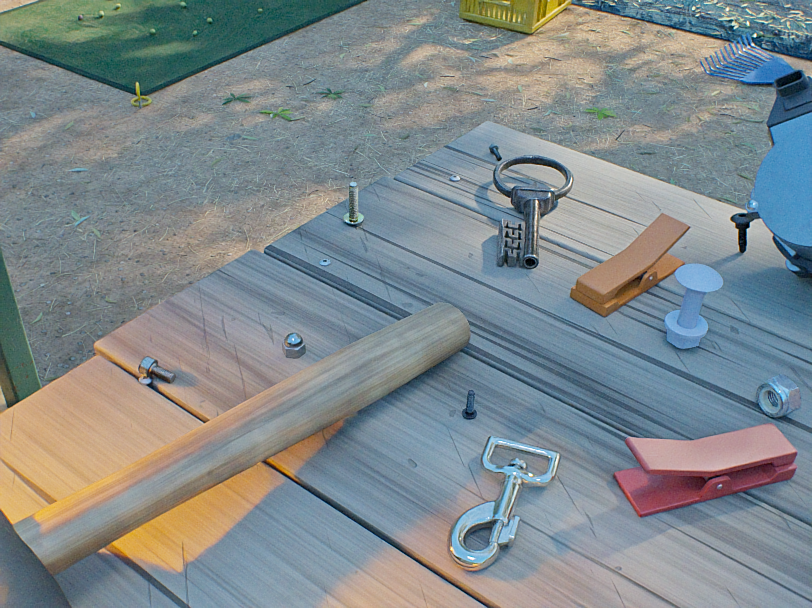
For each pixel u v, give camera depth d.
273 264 0.545
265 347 0.482
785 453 0.408
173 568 0.368
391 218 0.590
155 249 2.088
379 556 0.376
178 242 2.115
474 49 3.142
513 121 2.688
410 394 0.456
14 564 0.303
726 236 0.586
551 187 0.630
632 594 0.364
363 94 2.812
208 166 2.413
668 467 0.387
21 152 2.448
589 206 0.611
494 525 0.383
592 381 0.468
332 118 2.669
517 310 0.514
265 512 0.392
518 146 0.679
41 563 0.321
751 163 2.523
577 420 0.445
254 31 3.217
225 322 0.498
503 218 0.595
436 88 2.862
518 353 0.484
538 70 3.007
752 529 0.393
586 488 0.409
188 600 0.356
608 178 0.643
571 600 0.361
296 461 0.417
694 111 2.788
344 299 0.519
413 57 3.066
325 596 0.359
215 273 0.536
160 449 0.375
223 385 0.457
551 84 2.916
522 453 0.419
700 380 0.471
